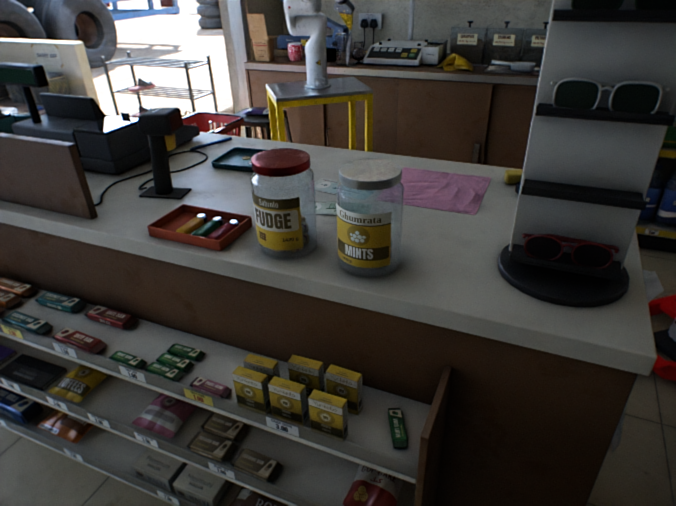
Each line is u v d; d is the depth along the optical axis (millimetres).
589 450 768
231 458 1008
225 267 881
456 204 1040
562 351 687
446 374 783
